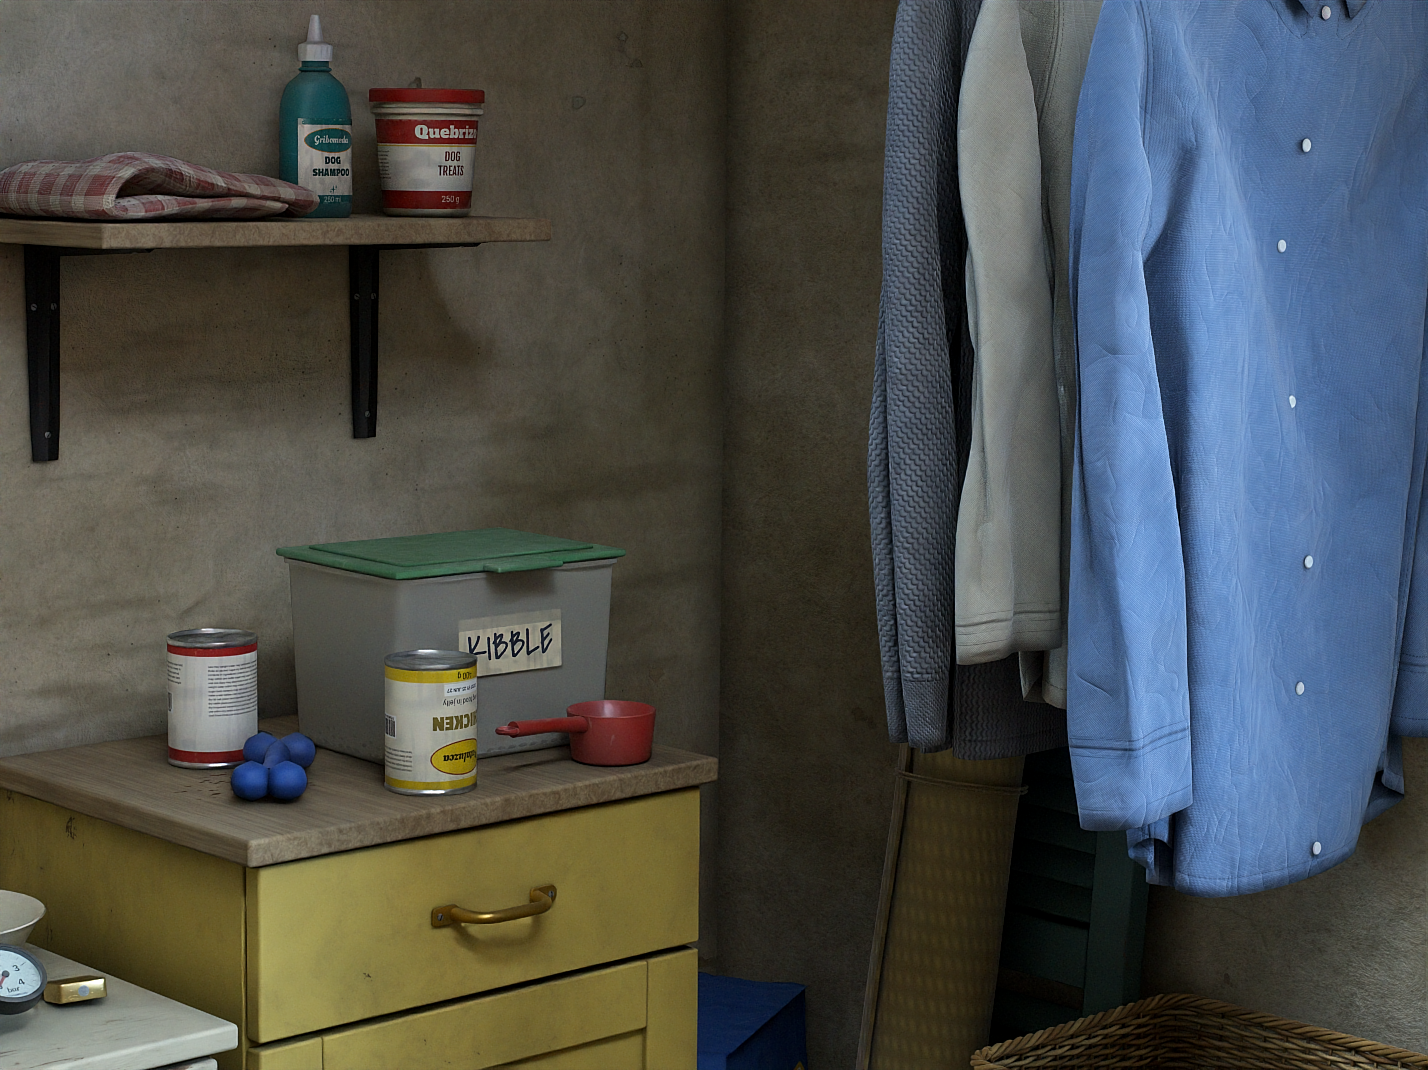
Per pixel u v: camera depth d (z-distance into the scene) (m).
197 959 2.369
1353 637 2.322
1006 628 2.186
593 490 3.035
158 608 2.696
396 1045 2.409
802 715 3.095
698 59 3.072
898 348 2.201
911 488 2.214
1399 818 2.567
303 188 2.530
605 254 3.013
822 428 3.040
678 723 3.149
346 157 2.646
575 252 2.986
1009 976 2.912
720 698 3.185
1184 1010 2.651
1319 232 2.272
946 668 2.253
